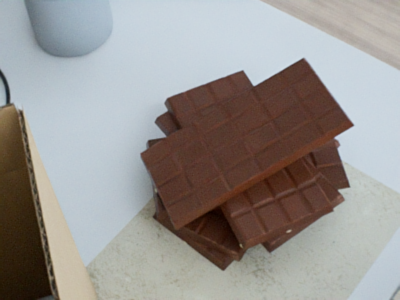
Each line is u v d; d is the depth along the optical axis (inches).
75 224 22.72
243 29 27.53
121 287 21.29
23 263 19.21
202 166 21.51
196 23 27.84
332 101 21.11
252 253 21.77
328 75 25.93
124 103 25.60
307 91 21.55
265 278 21.25
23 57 27.24
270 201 21.05
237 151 21.36
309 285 21.04
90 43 26.77
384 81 25.65
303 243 21.88
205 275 21.41
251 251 21.81
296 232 20.93
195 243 21.74
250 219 20.67
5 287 20.00
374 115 24.74
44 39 26.55
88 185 23.58
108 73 26.50
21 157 15.68
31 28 28.18
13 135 15.03
